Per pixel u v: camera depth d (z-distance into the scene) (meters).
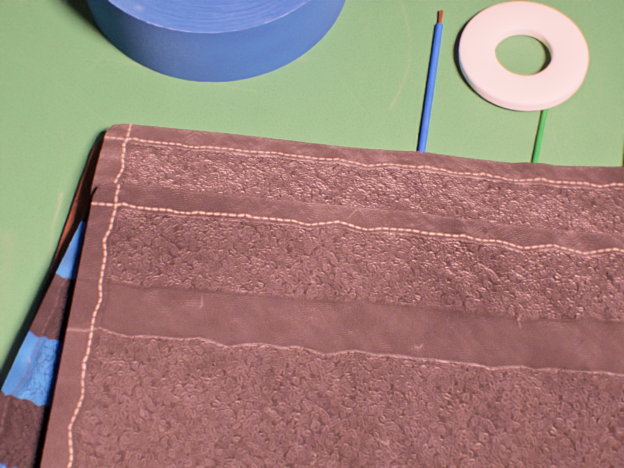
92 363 0.431
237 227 0.456
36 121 0.502
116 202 0.460
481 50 0.514
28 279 0.470
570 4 0.533
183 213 0.458
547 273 0.450
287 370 0.431
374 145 0.499
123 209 0.459
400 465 0.413
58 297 0.451
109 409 0.424
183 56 0.496
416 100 0.509
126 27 0.494
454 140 0.501
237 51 0.493
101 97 0.508
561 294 0.445
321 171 0.481
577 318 0.439
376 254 0.450
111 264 0.448
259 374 0.430
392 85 0.513
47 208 0.484
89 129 0.501
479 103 0.509
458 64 0.518
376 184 0.477
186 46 0.489
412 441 0.417
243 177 0.475
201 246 0.452
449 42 0.523
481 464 0.415
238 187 0.471
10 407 0.432
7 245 0.477
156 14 0.483
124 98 0.508
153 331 0.437
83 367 0.430
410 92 0.511
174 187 0.469
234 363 0.431
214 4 0.485
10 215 0.483
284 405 0.425
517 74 0.516
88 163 0.489
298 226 0.457
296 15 0.489
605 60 0.520
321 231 0.456
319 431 0.420
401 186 0.477
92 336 0.436
